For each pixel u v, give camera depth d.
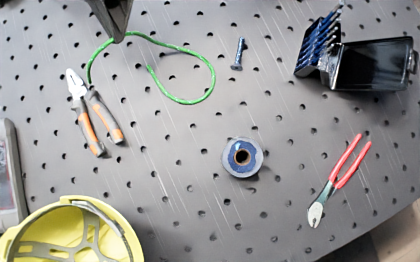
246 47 0.619
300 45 0.608
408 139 0.588
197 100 0.588
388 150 0.585
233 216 0.572
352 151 0.585
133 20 0.613
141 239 0.566
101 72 0.601
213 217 0.572
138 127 0.590
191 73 0.601
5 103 0.595
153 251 0.564
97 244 0.535
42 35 0.611
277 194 0.576
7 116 0.592
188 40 0.608
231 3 0.618
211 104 0.594
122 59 0.604
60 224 0.527
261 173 0.581
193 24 0.612
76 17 0.615
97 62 0.604
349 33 0.612
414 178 0.579
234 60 0.604
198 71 0.601
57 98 0.596
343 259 1.335
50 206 0.449
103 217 0.408
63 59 0.605
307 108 0.594
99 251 0.534
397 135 0.589
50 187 0.576
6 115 0.592
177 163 0.594
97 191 0.576
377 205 0.573
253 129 0.602
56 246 0.519
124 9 0.421
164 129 0.589
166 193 0.576
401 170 0.581
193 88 0.598
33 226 0.470
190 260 0.562
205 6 0.617
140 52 0.606
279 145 0.586
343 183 0.568
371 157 0.584
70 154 0.584
